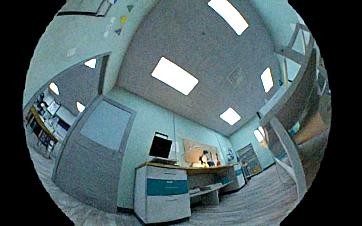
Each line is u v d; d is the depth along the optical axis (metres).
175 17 1.226
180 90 2.502
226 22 1.219
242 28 1.228
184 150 2.107
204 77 2.272
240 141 3.813
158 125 2.224
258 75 2.149
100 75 1.225
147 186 0.654
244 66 1.997
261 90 2.573
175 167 0.997
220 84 2.426
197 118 3.342
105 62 1.093
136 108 2.139
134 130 1.704
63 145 0.446
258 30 1.108
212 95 2.680
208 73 2.195
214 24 1.308
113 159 0.947
